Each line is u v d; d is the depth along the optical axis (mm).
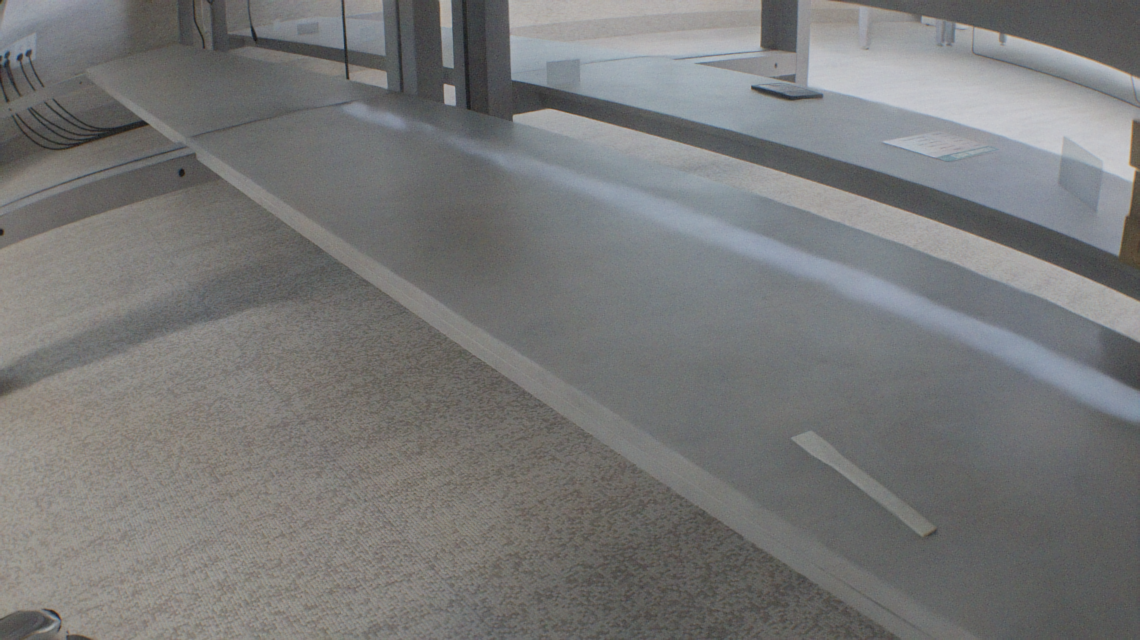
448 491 892
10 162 2586
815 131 1093
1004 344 548
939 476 418
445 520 849
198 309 1315
